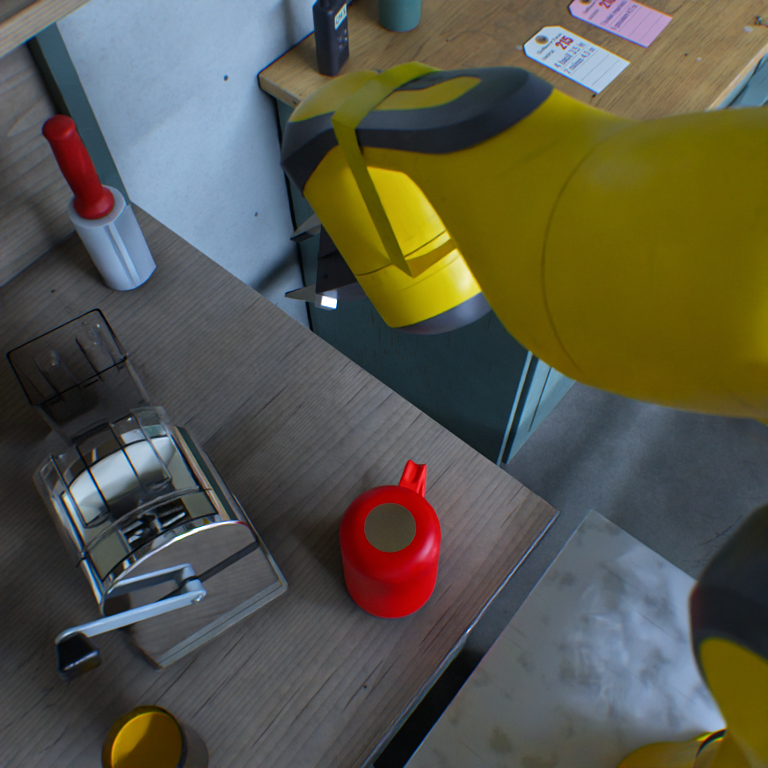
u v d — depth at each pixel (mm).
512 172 325
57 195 1059
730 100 1379
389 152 403
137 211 1133
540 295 303
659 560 873
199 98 1177
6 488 931
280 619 853
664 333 248
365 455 944
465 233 351
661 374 262
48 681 826
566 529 1789
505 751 783
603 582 862
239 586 779
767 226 214
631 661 822
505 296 333
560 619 844
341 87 488
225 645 841
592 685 812
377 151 416
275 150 1396
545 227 298
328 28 1154
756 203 217
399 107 400
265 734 798
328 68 1217
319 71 1231
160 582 668
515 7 1307
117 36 1001
